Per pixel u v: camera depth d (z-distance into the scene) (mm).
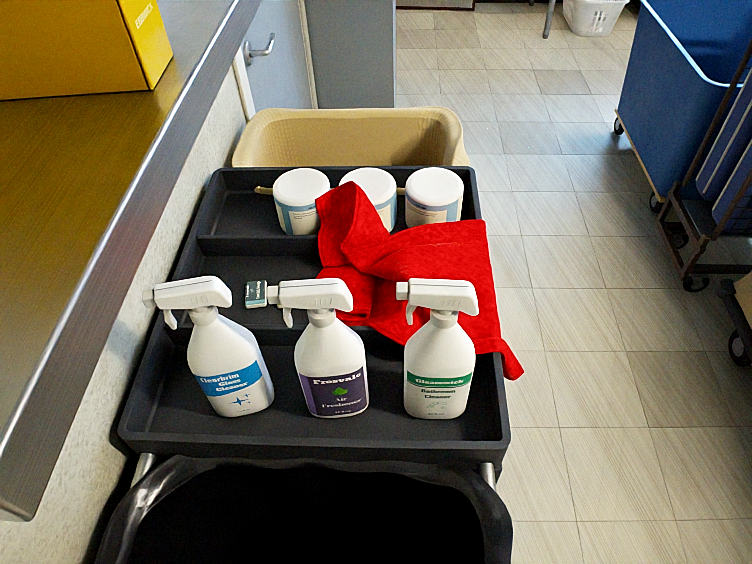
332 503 867
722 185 1840
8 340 185
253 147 1259
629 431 1703
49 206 234
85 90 298
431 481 729
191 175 1044
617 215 2382
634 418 1732
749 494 1546
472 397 811
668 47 2059
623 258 2207
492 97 3079
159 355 841
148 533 725
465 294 587
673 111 2055
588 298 2073
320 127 1359
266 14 1600
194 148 1057
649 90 2267
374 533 989
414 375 694
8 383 173
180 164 294
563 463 1644
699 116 1892
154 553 738
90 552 689
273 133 1360
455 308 604
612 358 1889
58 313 192
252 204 1128
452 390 715
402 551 1072
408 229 966
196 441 715
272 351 879
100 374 725
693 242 1871
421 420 789
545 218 2383
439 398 732
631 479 1599
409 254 913
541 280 2143
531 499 1574
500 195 2496
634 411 1749
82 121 281
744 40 2364
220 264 1015
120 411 777
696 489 1567
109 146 263
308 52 2256
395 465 735
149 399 806
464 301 594
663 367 1855
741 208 1697
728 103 1823
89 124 278
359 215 934
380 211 990
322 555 1134
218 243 1000
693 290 2055
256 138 1283
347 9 2170
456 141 1220
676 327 1966
